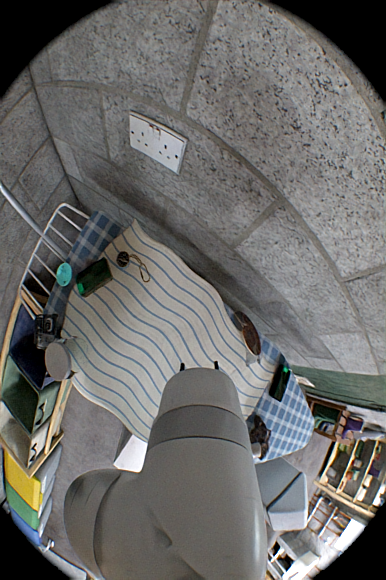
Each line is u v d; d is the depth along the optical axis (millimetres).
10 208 336
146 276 437
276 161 210
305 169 187
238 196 317
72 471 919
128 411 385
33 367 603
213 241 496
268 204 289
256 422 451
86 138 346
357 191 142
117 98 219
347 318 353
